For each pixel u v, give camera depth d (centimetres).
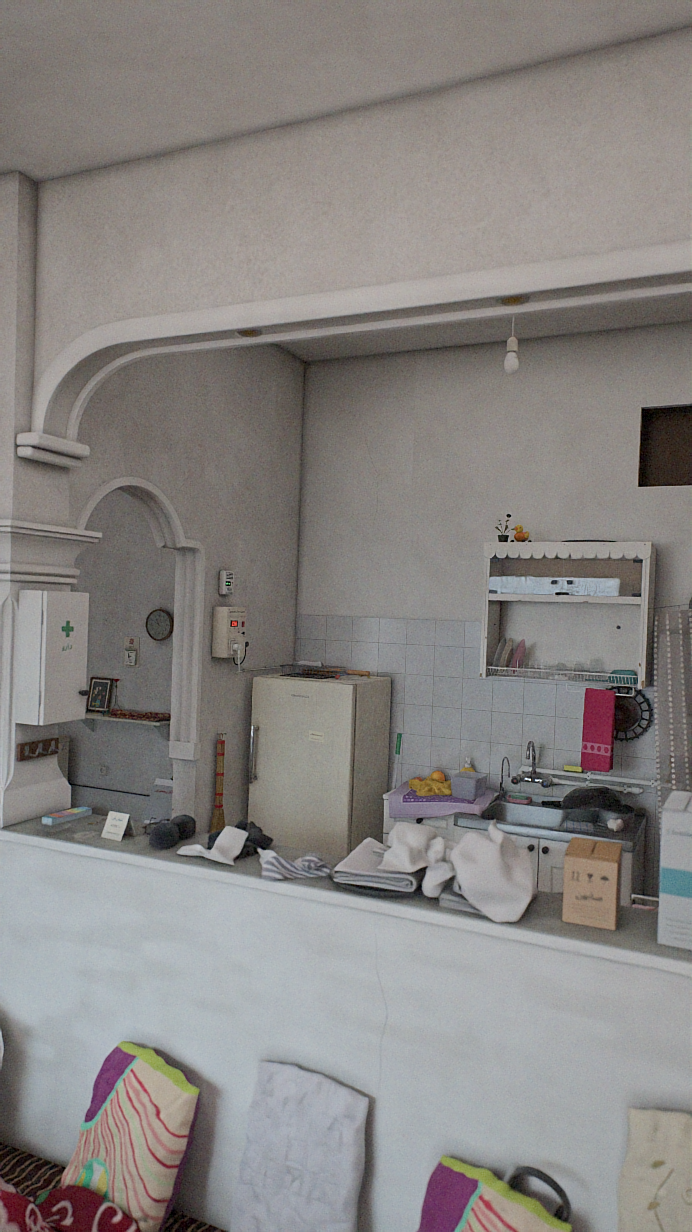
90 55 226.1
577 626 427.2
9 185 289.1
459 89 231.9
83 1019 272.3
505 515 444.3
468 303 238.6
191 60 226.2
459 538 454.7
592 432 425.8
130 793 671.4
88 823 296.9
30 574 296.7
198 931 254.0
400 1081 227.0
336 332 263.3
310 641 491.6
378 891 234.9
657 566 413.0
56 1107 276.8
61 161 280.2
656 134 211.0
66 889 275.4
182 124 255.8
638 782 412.5
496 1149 216.2
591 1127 206.5
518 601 439.7
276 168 255.7
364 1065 231.4
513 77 225.8
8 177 289.2
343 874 237.0
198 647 405.2
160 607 659.4
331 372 486.6
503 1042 215.4
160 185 273.5
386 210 240.9
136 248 277.6
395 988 227.6
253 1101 237.0
